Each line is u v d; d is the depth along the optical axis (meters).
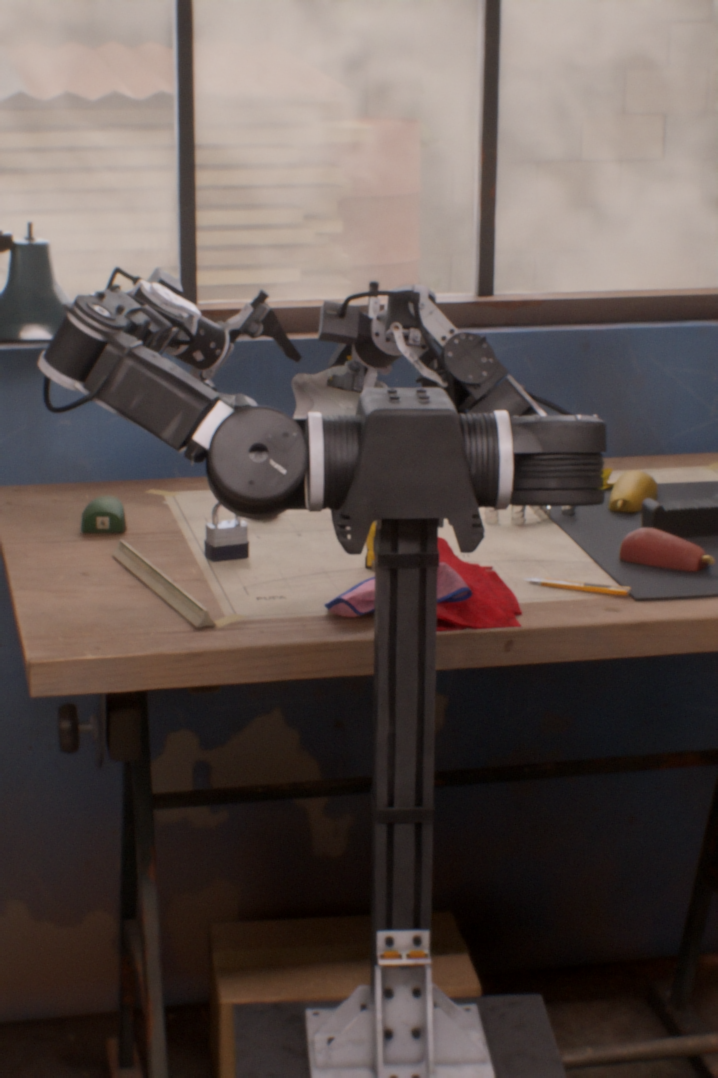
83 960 3.417
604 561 2.746
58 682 2.347
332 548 2.806
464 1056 2.371
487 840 3.516
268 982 3.117
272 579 2.673
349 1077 2.344
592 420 2.182
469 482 2.161
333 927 3.288
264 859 3.437
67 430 3.174
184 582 2.659
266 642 2.442
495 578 2.651
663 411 3.372
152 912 2.769
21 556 2.761
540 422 2.168
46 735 3.299
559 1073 2.375
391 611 2.228
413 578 2.210
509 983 3.556
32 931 3.384
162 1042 2.770
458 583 2.535
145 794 2.768
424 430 2.141
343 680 3.381
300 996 3.081
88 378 2.178
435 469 2.153
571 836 3.547
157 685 2.373
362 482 2.151
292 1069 2.379
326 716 3.392
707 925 3.652
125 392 2.171
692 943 3.319
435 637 2.230
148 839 2.768
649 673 3.495
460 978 3.133
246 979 3.125
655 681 3.501
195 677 2.381
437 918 3.321
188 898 3.427
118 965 3.433
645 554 2.726
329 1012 2.483
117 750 2.622
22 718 3.283
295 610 2.554
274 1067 2.383
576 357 3.316
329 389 2.623
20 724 3.285
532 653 2.462
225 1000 3.068
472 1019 2.470
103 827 3.362
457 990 3.110
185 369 3.187
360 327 2.458
